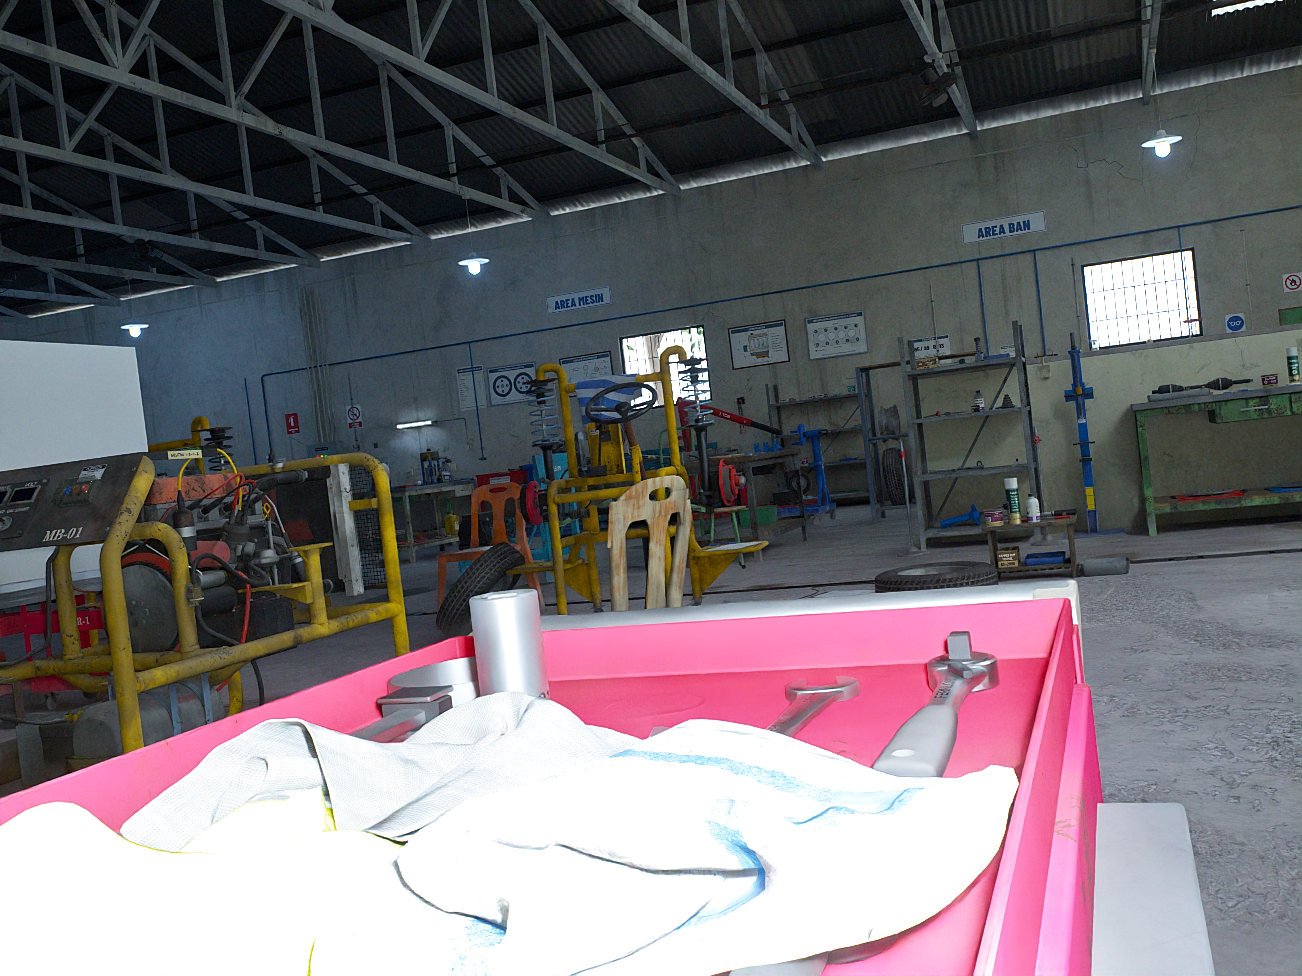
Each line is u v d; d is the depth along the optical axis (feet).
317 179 48.234
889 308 48.940
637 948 0.939
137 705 9.242
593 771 1.203
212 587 11.038
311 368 58.768
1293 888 6.998
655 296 52.388
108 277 60.600
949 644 1.862
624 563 9.271
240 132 44.274
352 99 45.135
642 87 44.688
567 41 41.790
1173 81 44.871
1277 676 12.093
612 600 9.290
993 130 47.121
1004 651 2.052
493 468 55.666
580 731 1.476
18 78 42.808
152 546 10.930
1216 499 25.215
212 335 60.682
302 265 57.049
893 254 48.749
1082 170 46.096
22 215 42.350
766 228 50.493
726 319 51.345
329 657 21.680
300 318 58.803
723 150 49.232
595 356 53.515
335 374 58.314
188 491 11.364
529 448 54.962
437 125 46.701
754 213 50.630
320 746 1.364
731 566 29.683
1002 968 0.738
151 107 45.531
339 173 49.691
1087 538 26.667
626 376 20.685
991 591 2.166
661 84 44.482
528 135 47.824
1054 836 1.235
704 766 1.192
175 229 55.540
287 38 40.999
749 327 50.989
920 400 29.366
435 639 22.440
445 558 23.878
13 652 29.289
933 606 2.092
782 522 33.670
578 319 53.715
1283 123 43.676
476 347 55.572
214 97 45.004
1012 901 0.821
